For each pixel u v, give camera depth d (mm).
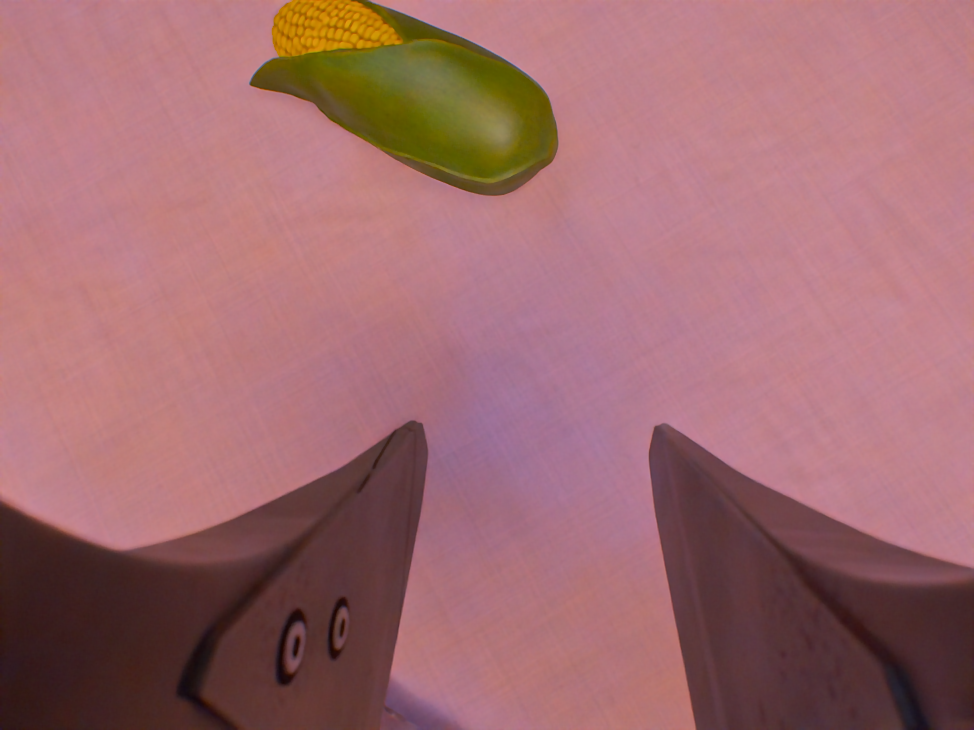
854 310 321
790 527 83
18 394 341
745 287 326
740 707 92
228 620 63
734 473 106
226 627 62
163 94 360
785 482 311
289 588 75
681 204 334
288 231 345
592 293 330
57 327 345
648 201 335
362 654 106
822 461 312
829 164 332
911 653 53
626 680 303
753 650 86
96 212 353
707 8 348
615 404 321
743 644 89
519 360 327
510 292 333
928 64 336
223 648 61
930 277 321
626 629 306
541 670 306
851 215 328
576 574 311
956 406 312
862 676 59
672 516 126
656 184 336
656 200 335
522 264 334
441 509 319
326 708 90
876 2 343
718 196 333
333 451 327
